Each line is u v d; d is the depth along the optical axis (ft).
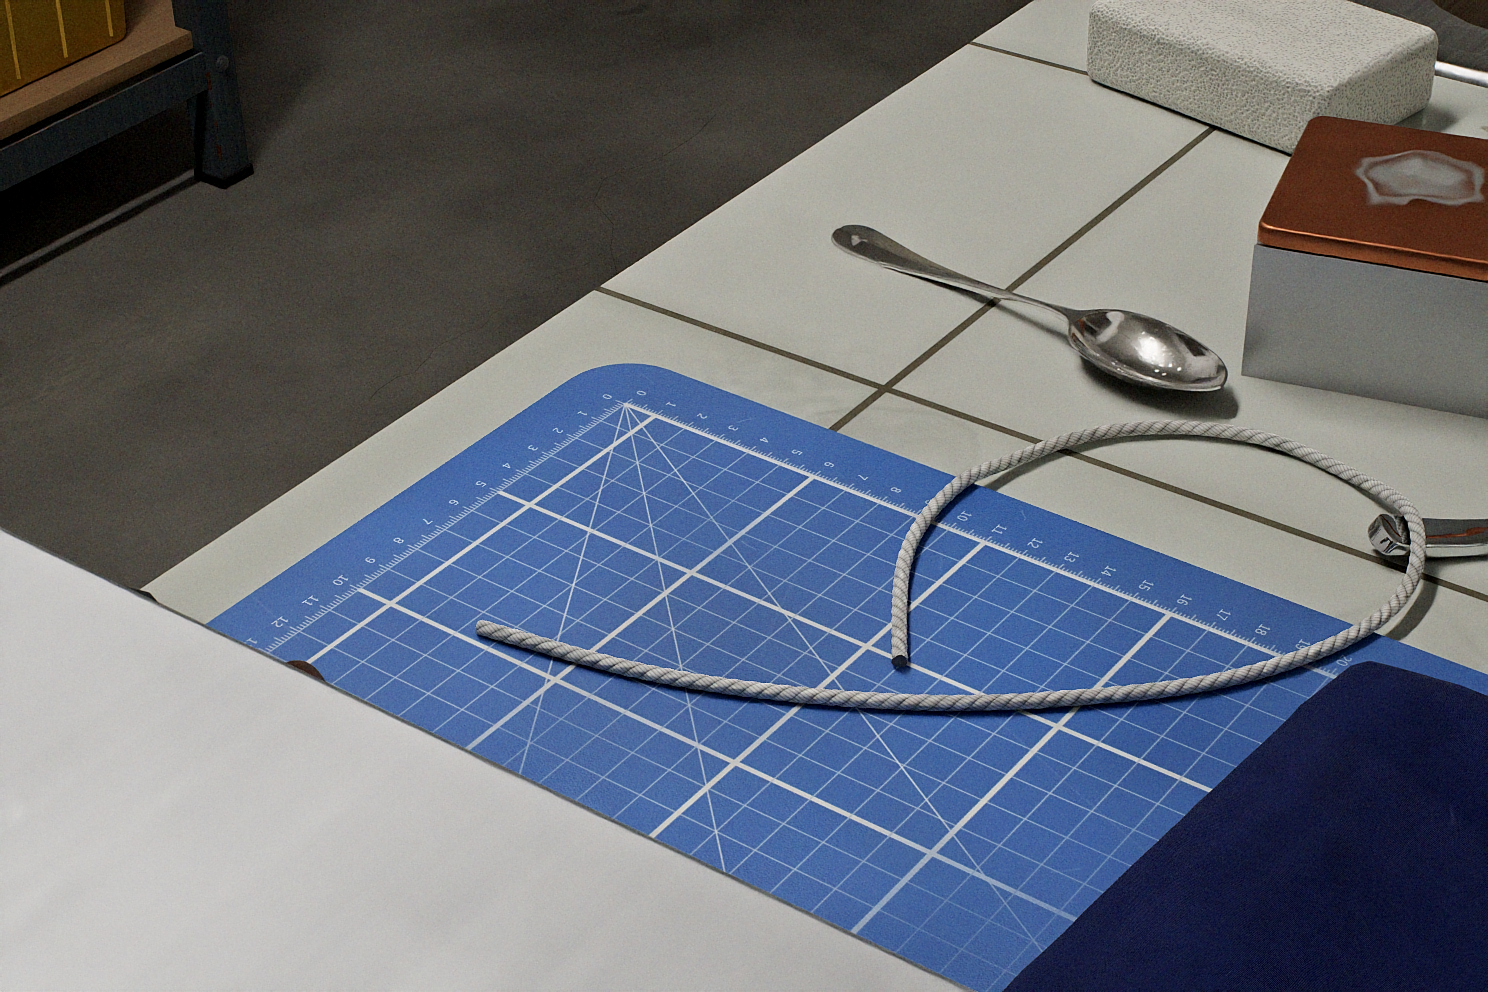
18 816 0.311
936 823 1.767
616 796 1.797
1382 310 2.177
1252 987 1.530
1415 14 2.868
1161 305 2.364
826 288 2.404
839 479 2.119
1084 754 1.824
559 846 0.304
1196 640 1.930
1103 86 2.750
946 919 1.689
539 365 2.300
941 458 2.162
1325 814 1.637
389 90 9.248
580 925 0.293
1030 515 2.071
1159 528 2.071
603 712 1.875
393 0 9.915
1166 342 2.276
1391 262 2.149
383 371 7.643
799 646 1.935
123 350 7.776
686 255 2.462
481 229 8.364
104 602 0.347
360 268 8.166
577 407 2.220
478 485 2.123
